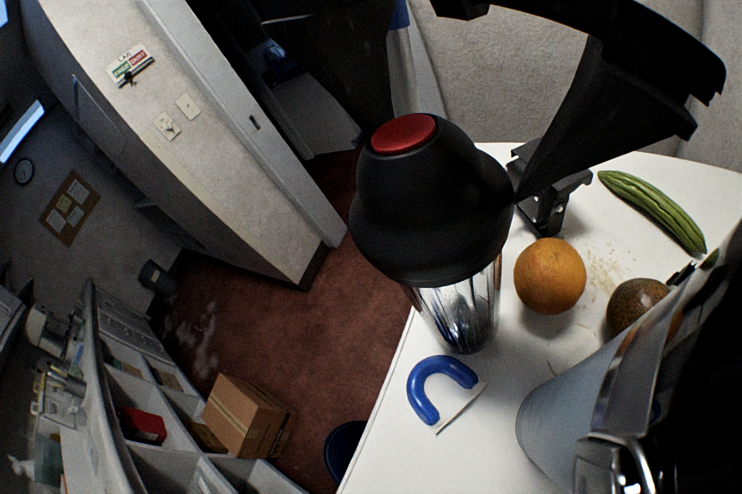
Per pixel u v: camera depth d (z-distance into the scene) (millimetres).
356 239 123
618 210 247
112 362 1081
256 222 1248
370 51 96
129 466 366
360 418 1039
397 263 106
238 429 899
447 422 204
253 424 910
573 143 57
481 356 238
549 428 77
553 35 366
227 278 2066
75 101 607
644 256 202
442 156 88
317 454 988
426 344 270
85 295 1409
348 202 1964
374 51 97
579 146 56
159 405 918
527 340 226
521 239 292
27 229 1023
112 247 1920
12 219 850
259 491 820
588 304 214
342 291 1505
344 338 1321
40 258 1173
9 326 433
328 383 1201
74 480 212
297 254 1512
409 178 90
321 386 1204
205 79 827
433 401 219
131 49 546
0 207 701
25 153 879
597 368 56
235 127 1026
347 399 1117
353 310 1401
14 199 849
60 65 396
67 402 536
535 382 199
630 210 237
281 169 1267
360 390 1122
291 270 1478
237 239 1245
